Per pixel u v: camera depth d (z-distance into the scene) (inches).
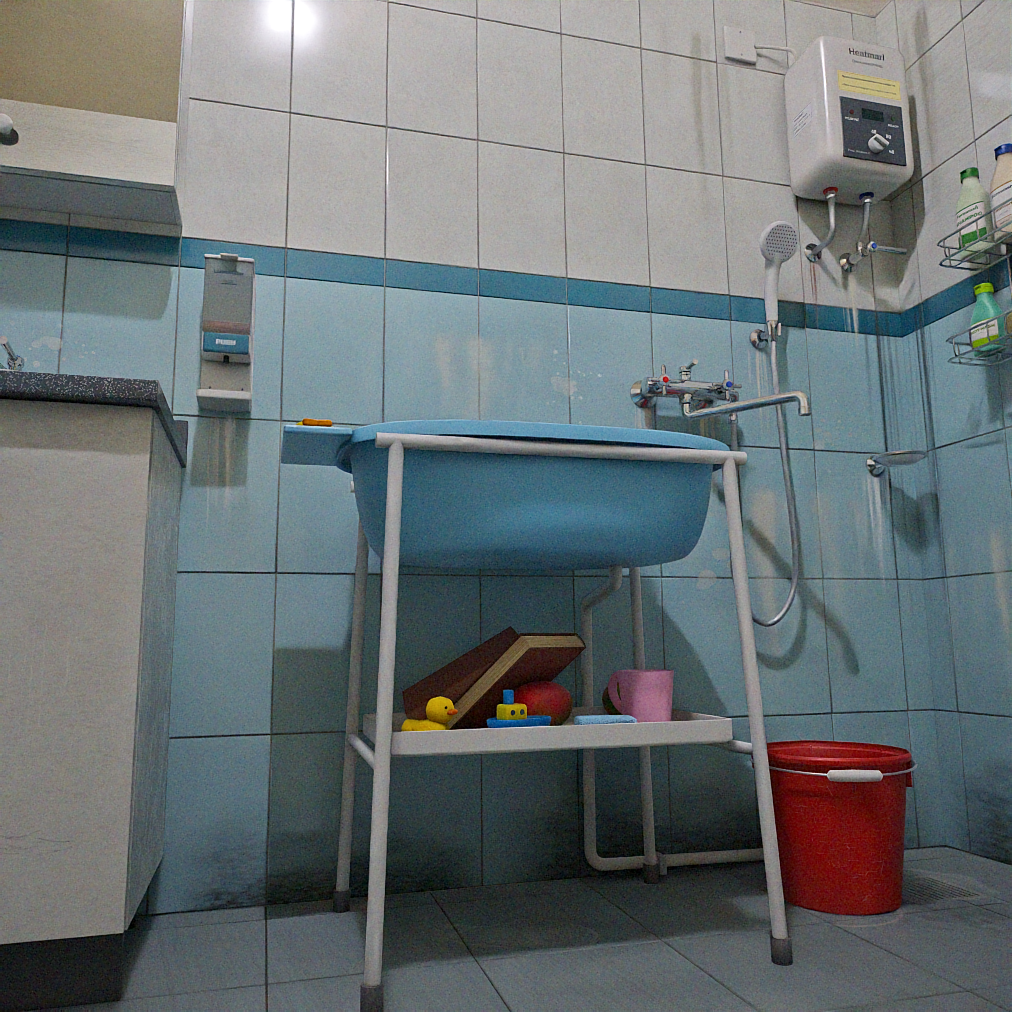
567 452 52.54
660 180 80.78
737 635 75.73
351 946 53.78
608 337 76.84
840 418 82.06
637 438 53.77
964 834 75.96
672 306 79.05
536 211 76.84
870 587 80.08
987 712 73.97
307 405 68.78
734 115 84.16
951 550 78.42
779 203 83.99
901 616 80.50
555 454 52.49
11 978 44.73
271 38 72.70
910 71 85.50
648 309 78.35
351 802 61.79
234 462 66.61
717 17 85.44
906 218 85.37
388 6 76.17
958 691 77.12
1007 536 72.53
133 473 47.83
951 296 79.37
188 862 61.54
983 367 75.55
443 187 74.82
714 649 74.94
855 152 78.04
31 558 45.83
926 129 83.11
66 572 46.17
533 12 79.90
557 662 58.22
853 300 84.53
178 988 47.46
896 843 59.77
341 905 60.58
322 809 64.47
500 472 52.29
